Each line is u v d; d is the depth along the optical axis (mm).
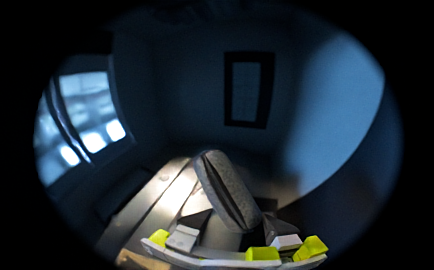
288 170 547
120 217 172
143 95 786
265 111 802
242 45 457
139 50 434
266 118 839
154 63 687
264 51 455
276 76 568
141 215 216
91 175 336
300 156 446
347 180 115
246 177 443
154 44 509
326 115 258
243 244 262
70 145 213
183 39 473
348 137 151
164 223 210
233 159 763
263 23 242
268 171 875
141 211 233
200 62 637
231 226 80
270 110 774
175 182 408
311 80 307
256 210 93
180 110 1019
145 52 508
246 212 86
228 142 1116
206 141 1198
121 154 640
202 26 353
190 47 536
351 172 110
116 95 504
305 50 232
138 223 181
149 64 653
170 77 785
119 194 441
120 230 119
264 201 538
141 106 813
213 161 124
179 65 683
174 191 358
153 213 239
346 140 159
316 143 325
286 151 648
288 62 451
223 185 107
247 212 87
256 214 87
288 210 333
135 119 786
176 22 135
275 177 731
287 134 672
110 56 249
